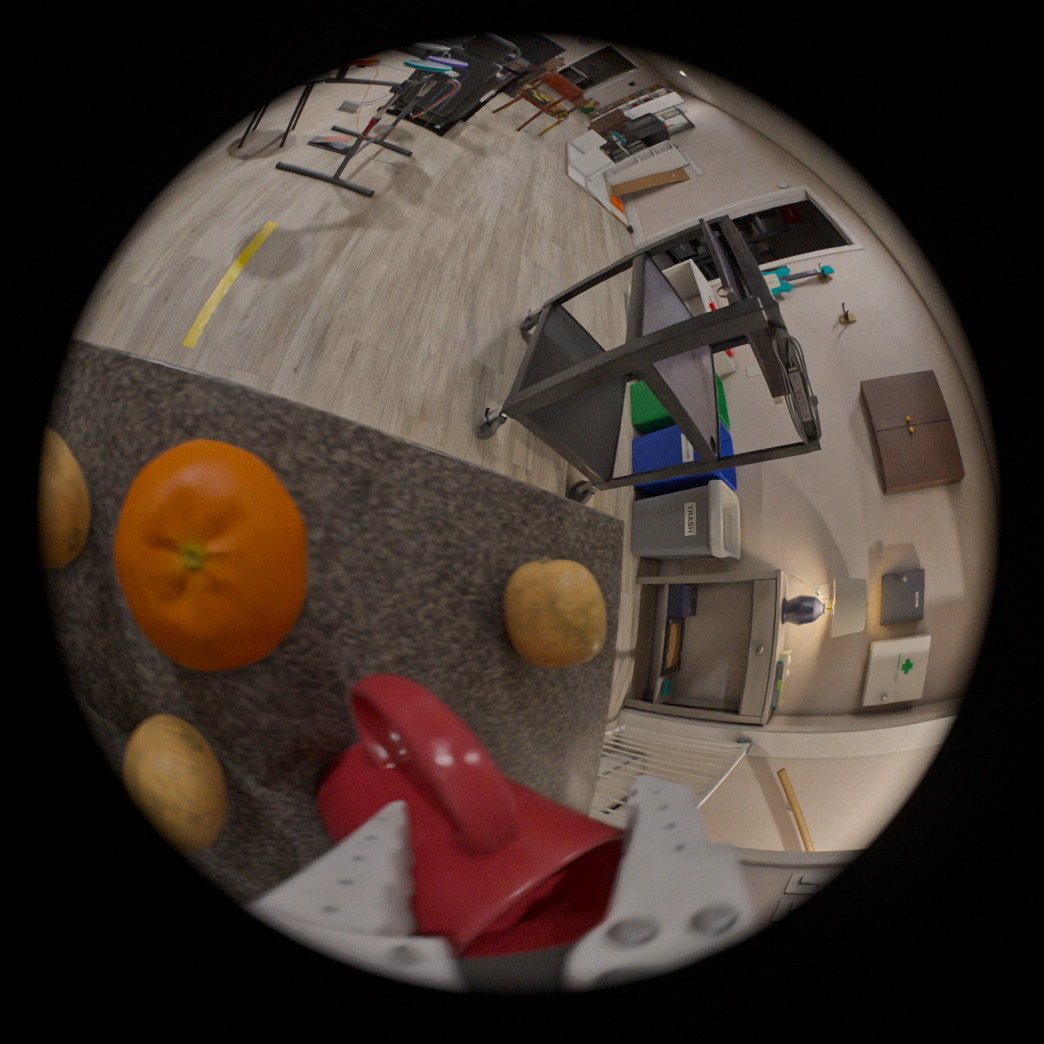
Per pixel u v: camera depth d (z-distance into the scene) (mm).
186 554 55
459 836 62
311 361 931
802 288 1551
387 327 1113
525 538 190
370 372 1066
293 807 90
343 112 845
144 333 509
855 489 1289
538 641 147
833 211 1162
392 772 97
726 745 1226
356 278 1031
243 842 65
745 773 1143
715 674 1690
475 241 1430
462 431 1288
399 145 1134
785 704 1327
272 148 647
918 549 924
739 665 1602
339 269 984
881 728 692
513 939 60
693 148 2299
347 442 133
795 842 730
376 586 136
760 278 608
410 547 148
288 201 797
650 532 1848
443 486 161
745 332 655
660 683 1690
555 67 1518
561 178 2185
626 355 879
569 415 1385
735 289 692
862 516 1239
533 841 63
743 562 1741
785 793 892
